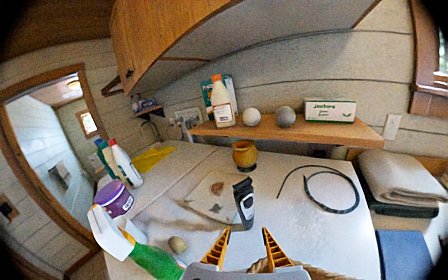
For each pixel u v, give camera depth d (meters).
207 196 0.370
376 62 0.189
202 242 0.237
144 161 0.746
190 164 0.601
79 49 0.578
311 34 0.287
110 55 0.878
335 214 0.204
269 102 0.524
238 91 0.586
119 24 0.392
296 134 0.293
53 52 0.366
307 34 0.294
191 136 0.900
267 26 0.268
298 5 0.154
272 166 0.451
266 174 0.419
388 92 0.198
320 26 0.232
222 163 0.551
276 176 0.396
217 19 0.213
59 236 0.447
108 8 0.438
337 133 0.239
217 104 0.432
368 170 0.241
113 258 0.179
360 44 0.199
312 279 0.095
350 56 0.243
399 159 0.186
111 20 0.428
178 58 0.423
